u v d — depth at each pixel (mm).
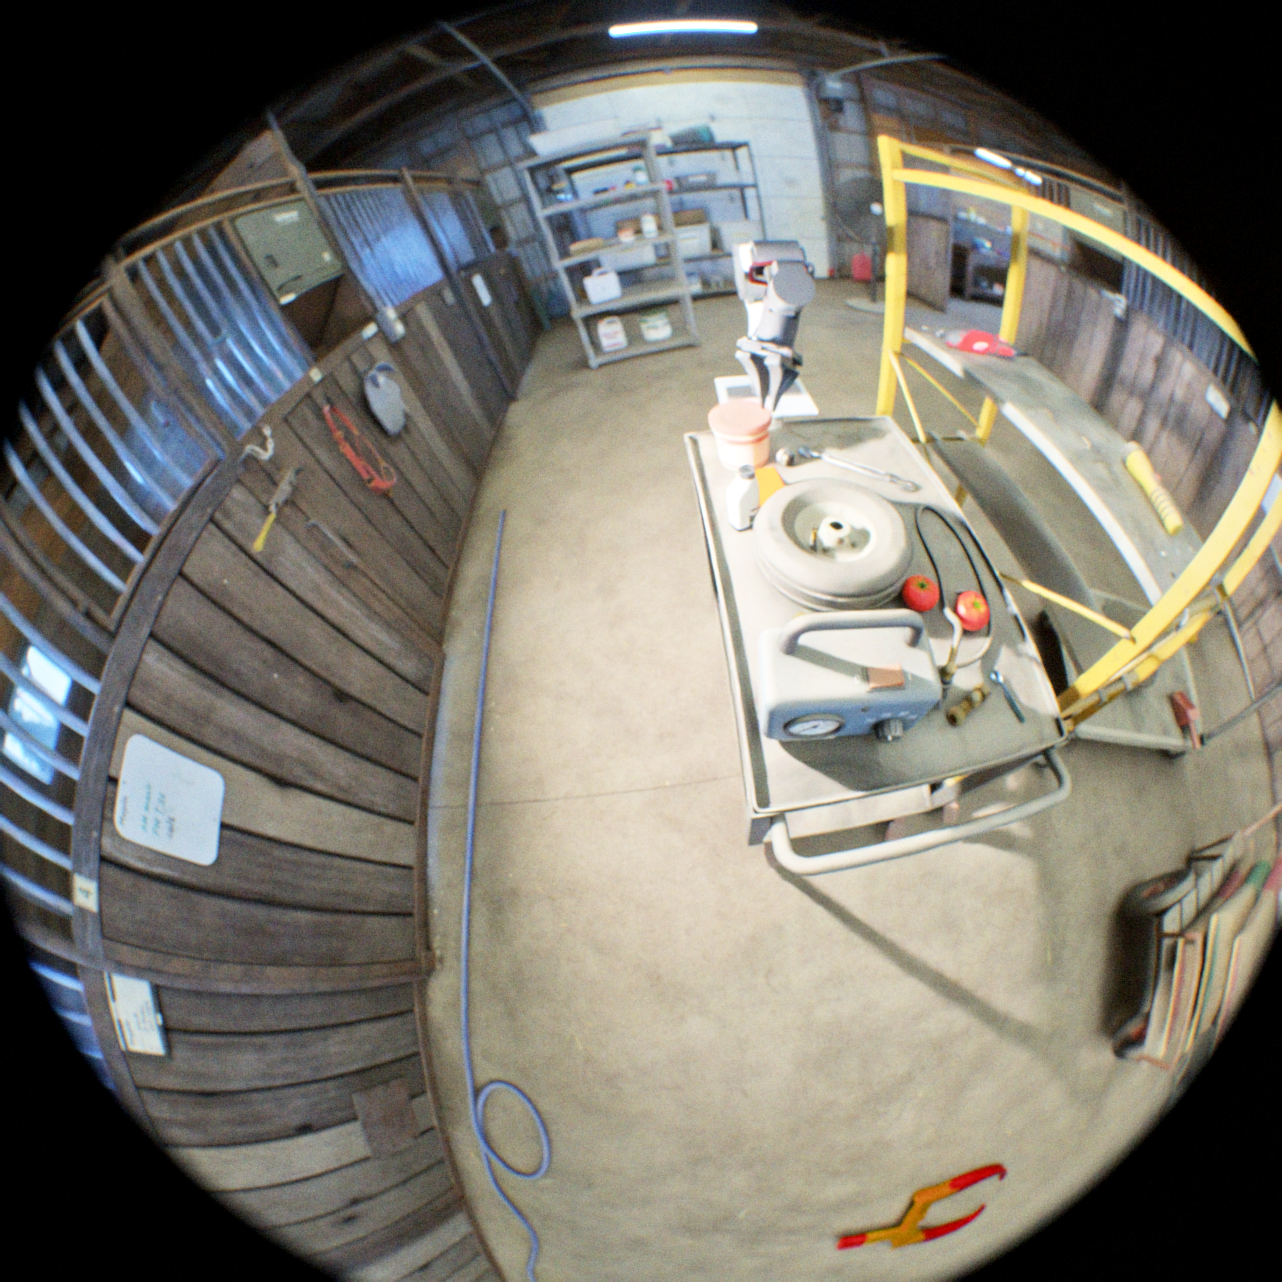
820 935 969
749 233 2682
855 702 408
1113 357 1004
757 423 680
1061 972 631
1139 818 723
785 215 2790
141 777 379
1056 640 1131
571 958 1080
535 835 1288
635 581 1671
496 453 2478
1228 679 621
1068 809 876
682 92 1241
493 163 2030
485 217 2334
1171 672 699
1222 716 600
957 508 619
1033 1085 436
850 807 961
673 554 1694
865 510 583
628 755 1349
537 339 3745
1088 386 1431
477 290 2178
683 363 2580
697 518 1762
